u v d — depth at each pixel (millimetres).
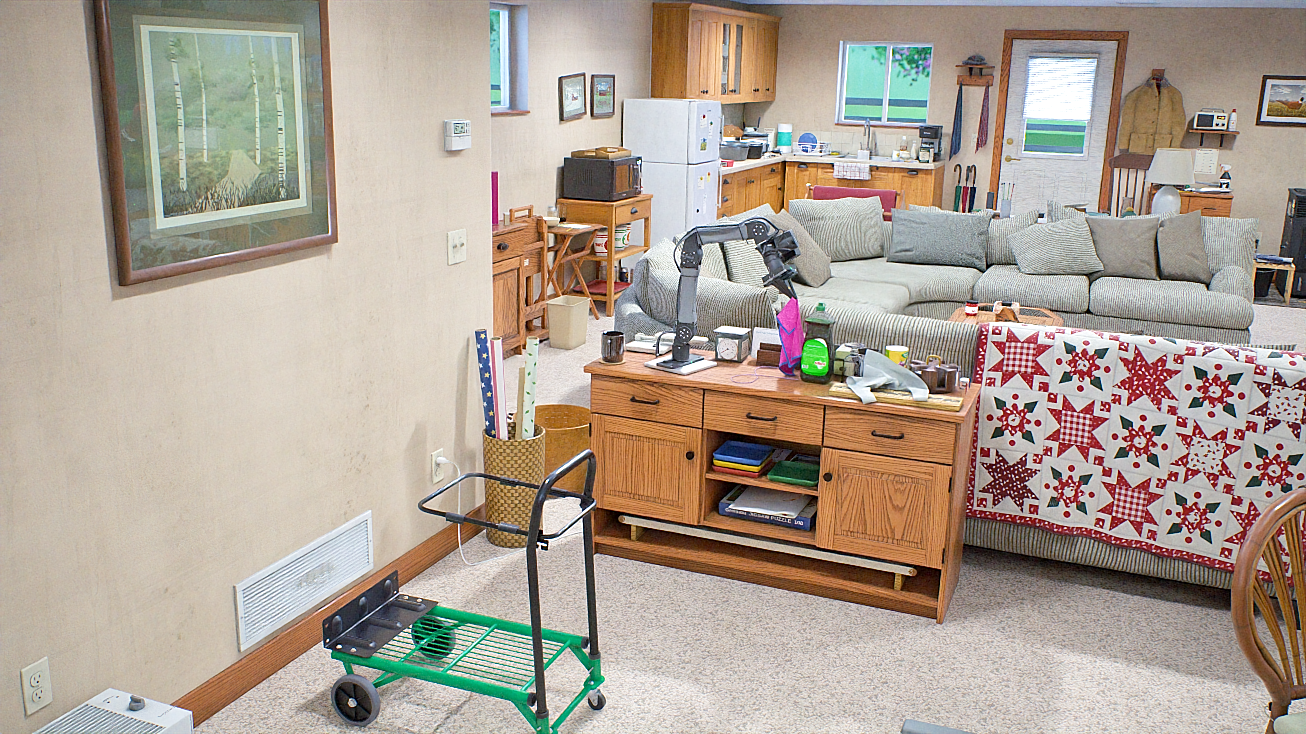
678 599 3881
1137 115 10267
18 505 2497
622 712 3197
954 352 4030
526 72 7550
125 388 2732
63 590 2634
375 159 3525
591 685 3182
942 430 3589
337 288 3428
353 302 3507
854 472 3729
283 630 3381
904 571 3798
